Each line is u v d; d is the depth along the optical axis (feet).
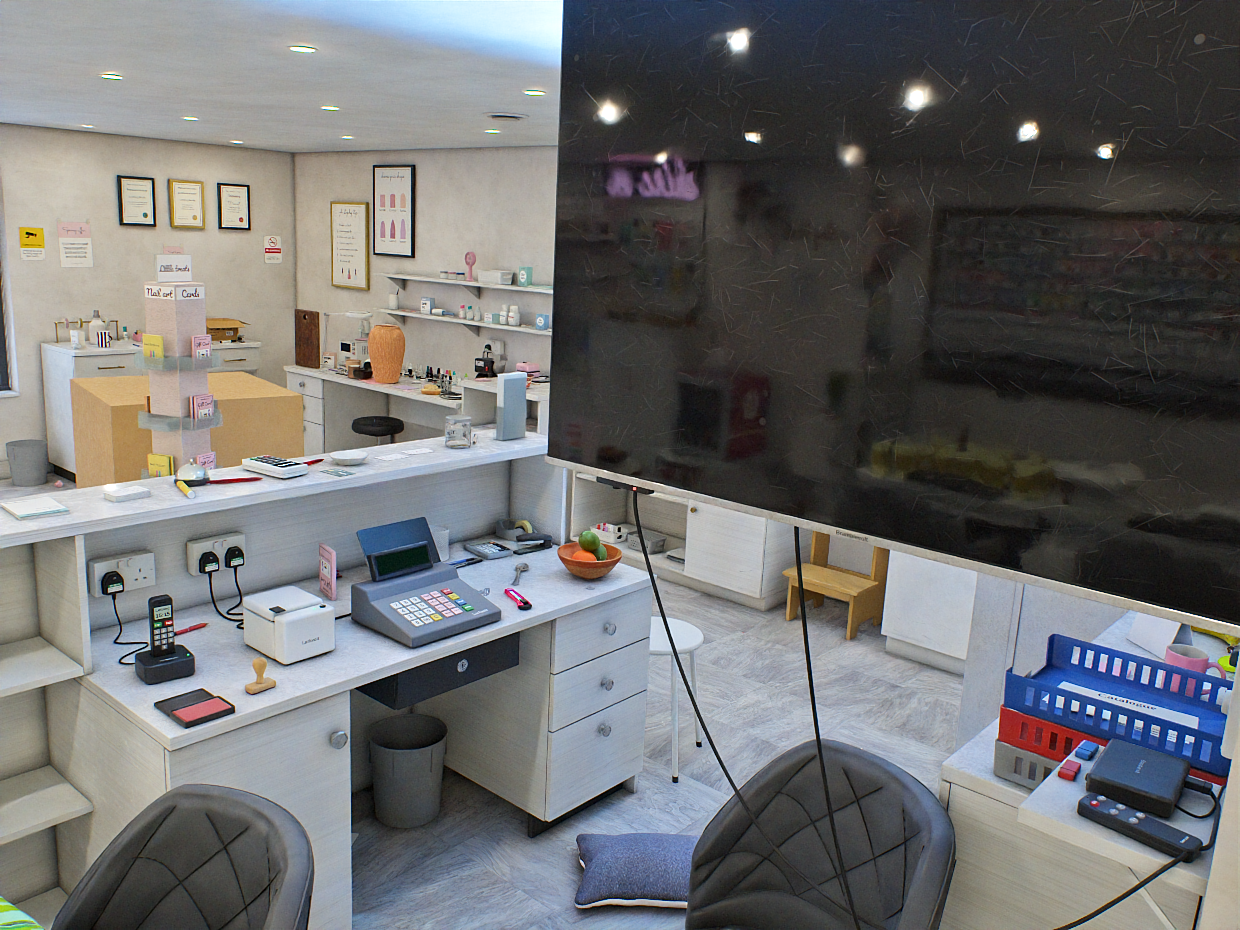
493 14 8.288
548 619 9.381
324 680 7.727
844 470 4.022
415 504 10.758
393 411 24.757
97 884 5.562
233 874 5.513
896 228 3.749
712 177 4.249
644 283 4.560
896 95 3.683
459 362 23.211
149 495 8.111
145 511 7.720
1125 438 3.328
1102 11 3.208
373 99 14.336
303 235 26.640
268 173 26.026
